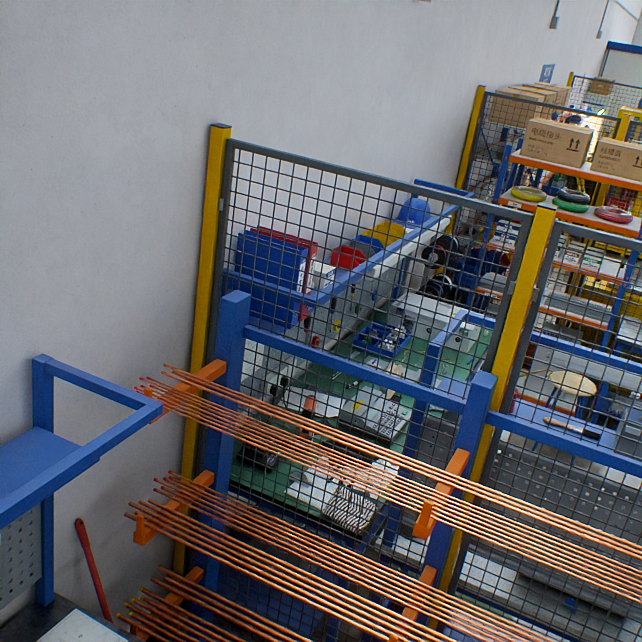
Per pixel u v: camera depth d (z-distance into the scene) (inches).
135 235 86.07
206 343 105.32
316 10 110.49
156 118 83.06
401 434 135.66
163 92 82.81
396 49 146.60
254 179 108.65
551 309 207.71
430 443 95.14
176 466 113.54
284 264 106.17
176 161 89.14
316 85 118.23
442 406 87.80
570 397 222.18
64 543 91.84
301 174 123.24
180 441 112.24
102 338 86.23
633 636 99.12
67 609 87.89
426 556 92.35
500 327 85.66
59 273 76.09
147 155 83.59
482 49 210.24
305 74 113.52
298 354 94.23
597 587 96.88
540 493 96.08
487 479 92.73
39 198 70.34
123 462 98.89
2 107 63.20
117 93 75.91
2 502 54.72
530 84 274.41
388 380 89.81
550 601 102.80
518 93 227.04
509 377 87.23
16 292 71.30
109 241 82.00
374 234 153.17
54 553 90.50
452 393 91.59
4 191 66.17
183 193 92.61
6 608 84.98
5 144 64.69
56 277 75.85
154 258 91.07
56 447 74.61
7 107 63.68
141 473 104.24
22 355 74.72
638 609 95.38
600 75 561.93
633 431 88.53
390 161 164.47
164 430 106.60
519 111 223.26
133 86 77.86
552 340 102.55
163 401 84.92
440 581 97.02
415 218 170.48
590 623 100.10
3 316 70.68
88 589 100.52
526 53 272.61
